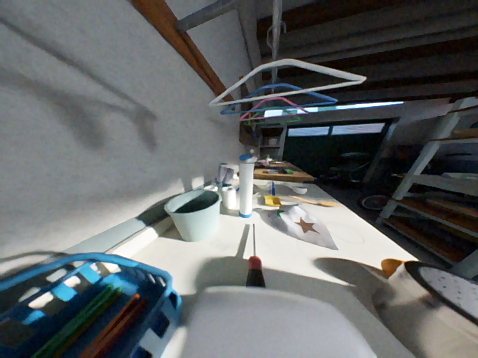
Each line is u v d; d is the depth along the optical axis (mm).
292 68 1470
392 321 118
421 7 851
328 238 246
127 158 196
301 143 2980
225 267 186
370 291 154
